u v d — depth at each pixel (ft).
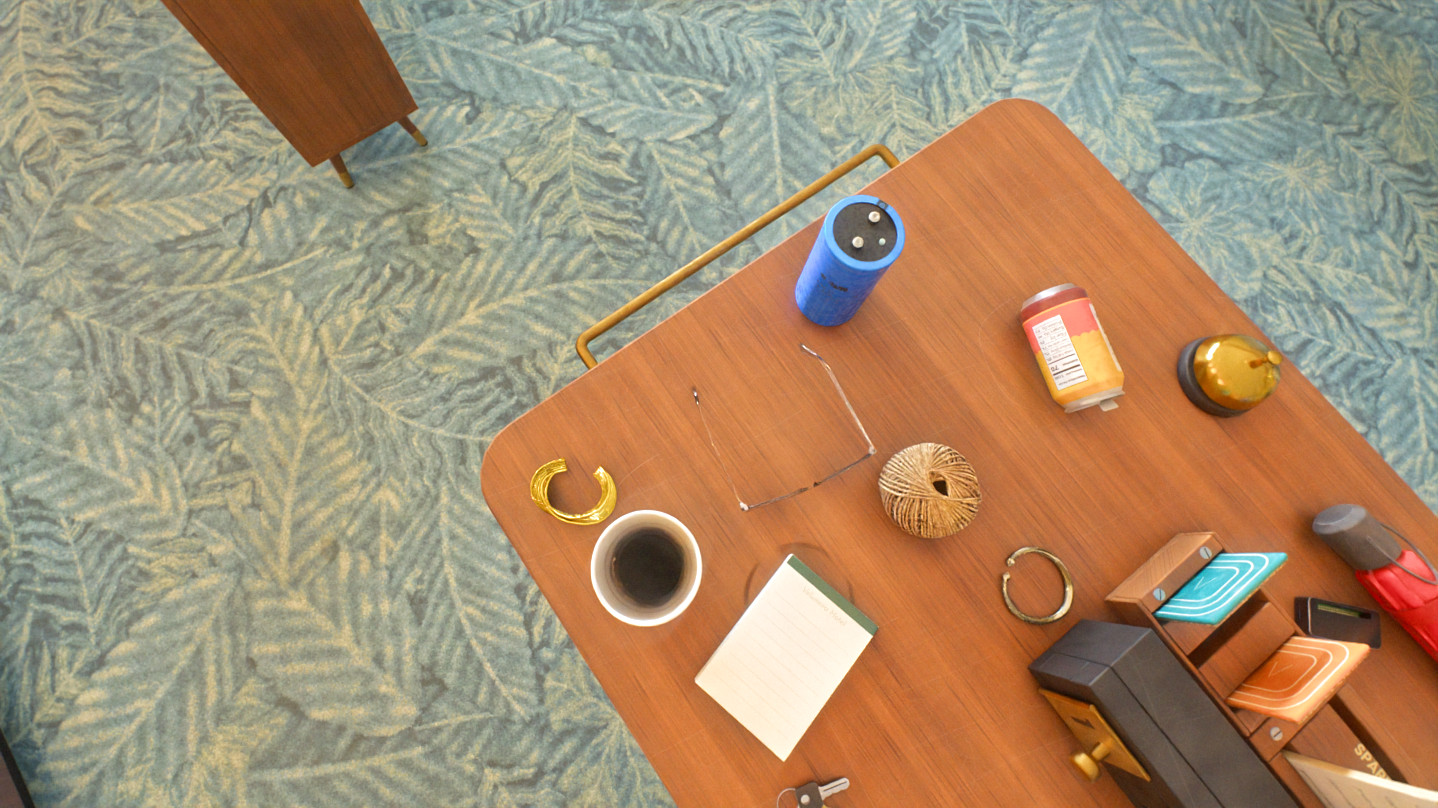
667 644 1.950
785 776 1.873
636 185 5.650
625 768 4.514
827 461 2.108
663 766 1.867
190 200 5.457
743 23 6.122
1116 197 2.395
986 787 1.885
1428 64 6.317
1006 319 2.256
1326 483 2.152
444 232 5.472
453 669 4.630
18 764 4.375
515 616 4.736
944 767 1.894
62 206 5.399
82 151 5.531
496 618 4.727
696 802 1.847
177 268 5.302
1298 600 2.036
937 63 6.093
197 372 5.094
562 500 2.045
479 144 5.694
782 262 2.277
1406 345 5.548
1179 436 2.174
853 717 1.919
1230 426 2.189
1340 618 1.994
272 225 5.429
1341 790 1.688
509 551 4.848
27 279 5.230
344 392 5.099
